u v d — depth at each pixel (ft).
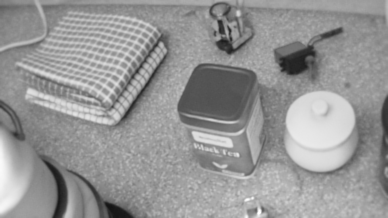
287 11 2.735
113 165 2.412
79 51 2.552
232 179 2.248
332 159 2.030
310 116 2.042
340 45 2.536
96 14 2.708
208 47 2.701
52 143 2.558
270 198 2.162
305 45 2.457
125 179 2.357
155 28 2.577
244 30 2.585
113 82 2.402
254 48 2.635
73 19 2.738
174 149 2.394
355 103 2.332
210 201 2.211
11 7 3.262
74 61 2.517
